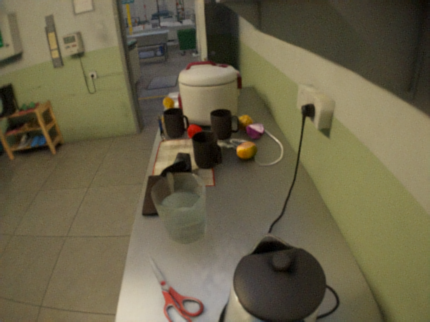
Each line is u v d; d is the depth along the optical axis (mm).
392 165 385
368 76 423
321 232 592
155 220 656
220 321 403
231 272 516
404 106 338
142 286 488
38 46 2177
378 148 423
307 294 255
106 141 2841
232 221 645
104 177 2231
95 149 2693
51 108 2599
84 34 2214
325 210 655
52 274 1328
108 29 2230
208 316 431
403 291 337
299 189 736
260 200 707
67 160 2522
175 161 758
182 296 459
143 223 647
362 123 469
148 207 683
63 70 2392
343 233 579
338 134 577
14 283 1215
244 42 1699
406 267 339
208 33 2388
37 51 2206
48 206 1890
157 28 8145
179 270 524
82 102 2643
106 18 2161
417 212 322
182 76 1027
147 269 525
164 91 4309
